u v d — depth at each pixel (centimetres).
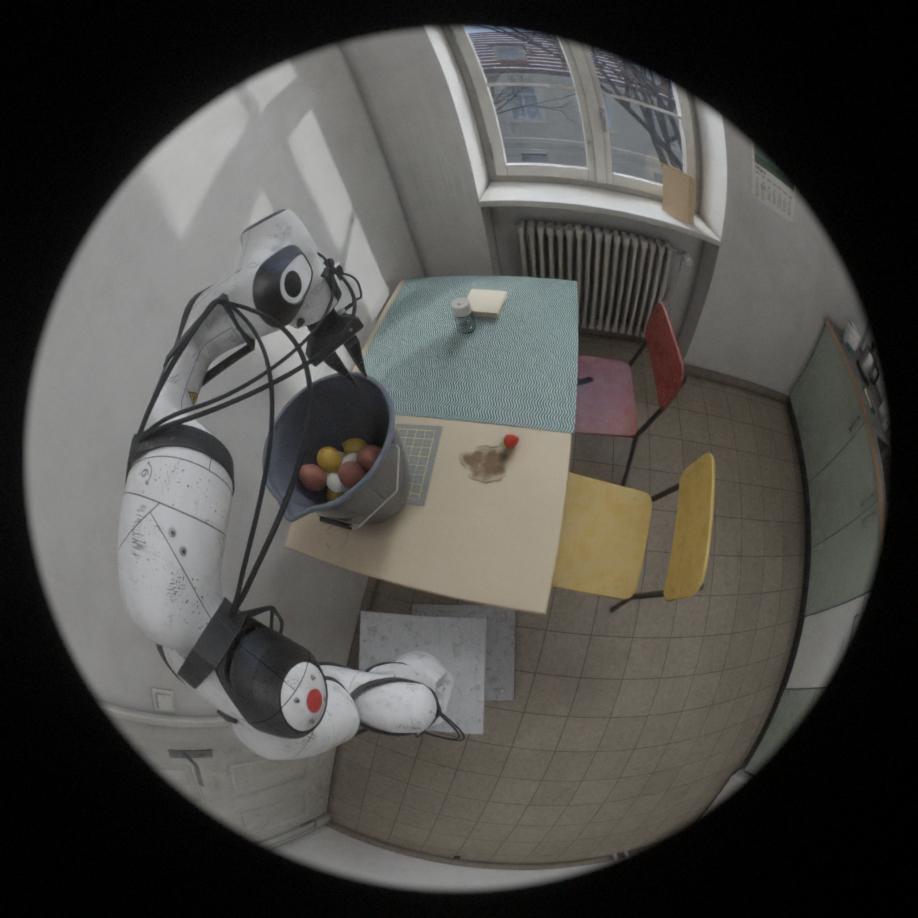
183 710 40.0
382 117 73.5
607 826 59.8
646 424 105.6
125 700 20.1
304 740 22.9
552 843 61.0
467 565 75.5
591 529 101.5
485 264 146.7
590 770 89.9
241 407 70.8
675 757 77.3
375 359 109.2
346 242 94.8
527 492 80.3
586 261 134.3
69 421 21.8
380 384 66.4
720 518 130.1
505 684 120.7
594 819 67.4
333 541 84.0
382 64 40.0
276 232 28.2
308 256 34.3
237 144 33.4
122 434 37.5
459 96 66.8
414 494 85.3
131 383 38.0
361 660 79.2
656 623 118.5
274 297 28.6
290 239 30.4
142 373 40.4
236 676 16.2
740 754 52.2
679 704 95.0
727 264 92.9
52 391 14.9
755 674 83.5
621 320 164.7
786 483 123.4
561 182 116.0
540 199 106.5
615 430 114.2
